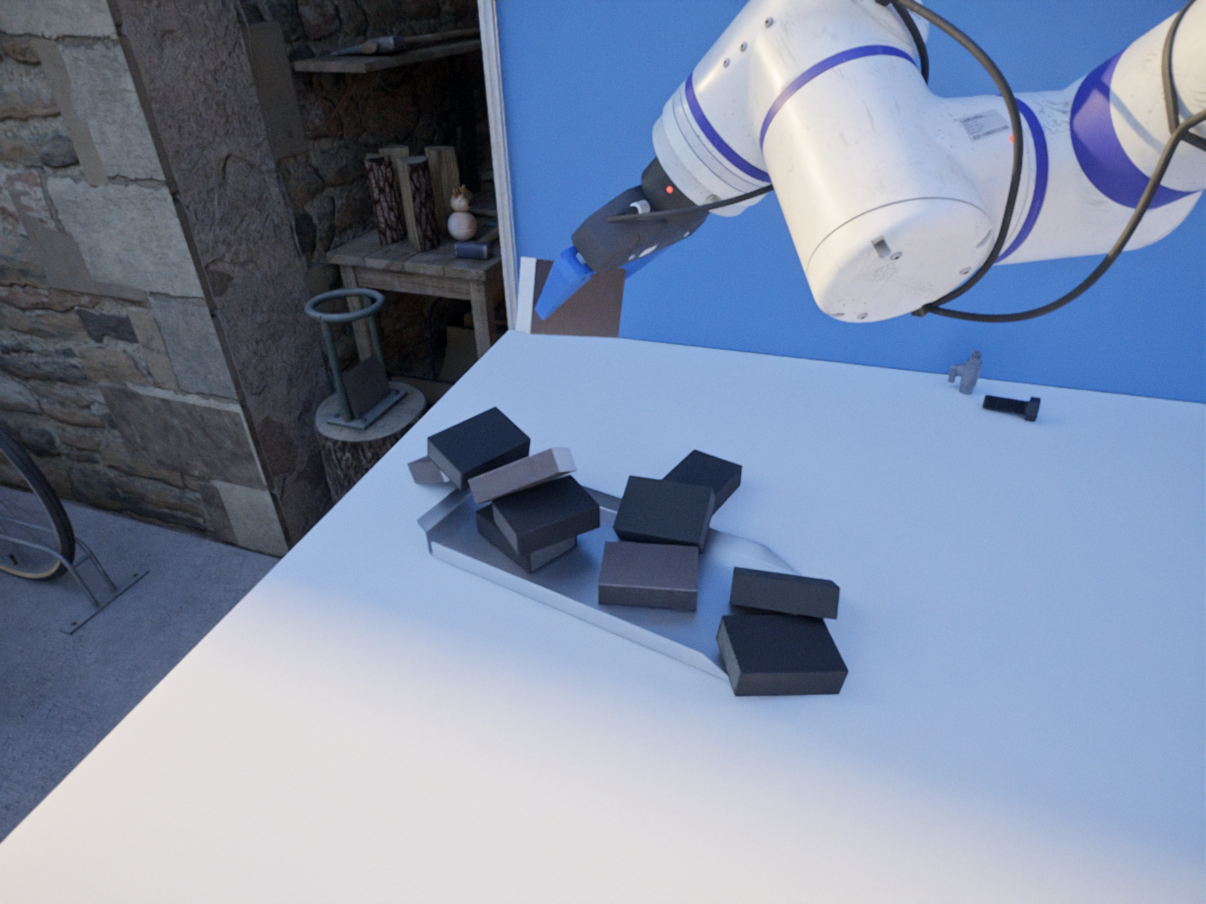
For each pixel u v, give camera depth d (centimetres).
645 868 53.0
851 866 52.8
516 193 120.2
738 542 80.1
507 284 127.5
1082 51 89.2
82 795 58.5
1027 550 80.7
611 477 93.6
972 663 67.9
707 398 110.2
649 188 56.7
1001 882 51.7
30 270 189.4
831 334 117.3
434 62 245.9
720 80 48.1
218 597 206.6
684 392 111.9
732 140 49.3
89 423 217.6
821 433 101.5
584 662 68.8
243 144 175.8
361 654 70.0
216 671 68.6
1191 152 35.3
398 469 96.0
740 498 89.4
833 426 103.0
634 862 53.3
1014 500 88.2
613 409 108.0
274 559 219.7
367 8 210.0
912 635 70.8
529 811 56.7
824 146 41.0
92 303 189.6
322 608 75.2
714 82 48.5
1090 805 56.3
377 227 208.5
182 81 157.9
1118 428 101.2
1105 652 68.7
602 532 84.3
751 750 60.8
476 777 59.2
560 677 67.4
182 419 200.3
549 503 79.1
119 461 222.5
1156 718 62.6
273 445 202.9
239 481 206.5
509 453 83.7
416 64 237.1
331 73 201.0
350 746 61.7
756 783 58.3
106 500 235.6
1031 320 107.3
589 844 54.5
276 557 221.4
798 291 115.2
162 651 190.5
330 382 222.8
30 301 196.9
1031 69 91.6
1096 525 84.0
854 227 39.2
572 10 103.3
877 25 41.9
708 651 69.4
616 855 53.8
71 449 230.3
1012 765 59.2
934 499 88.6
